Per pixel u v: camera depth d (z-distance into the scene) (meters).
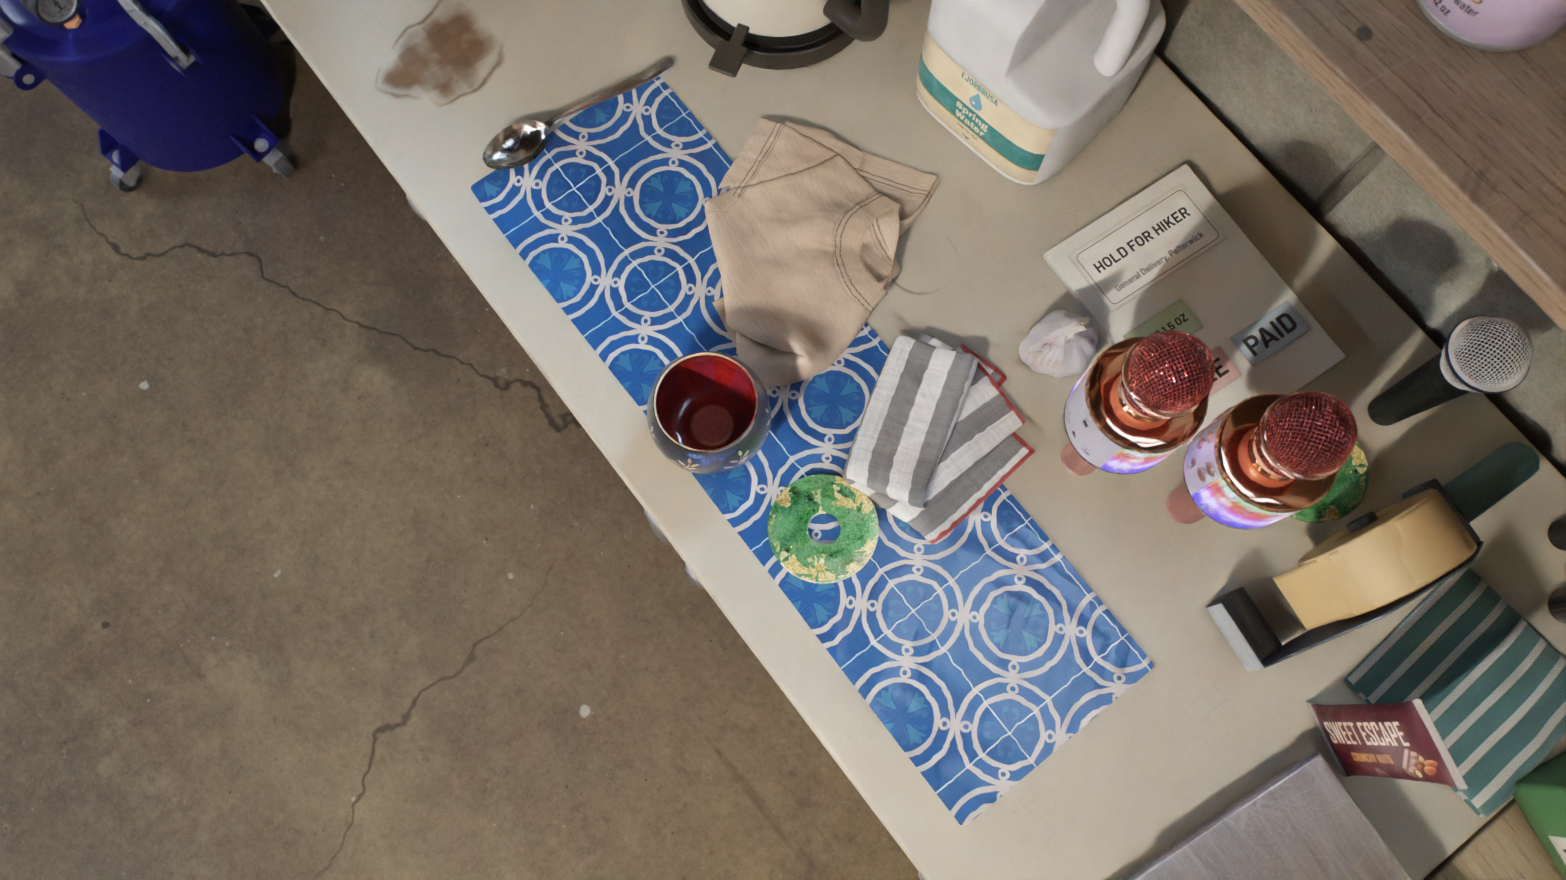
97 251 1.934
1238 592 0.855
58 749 1.736
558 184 0.971
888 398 0.907
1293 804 0.805
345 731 1.740
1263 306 0.934
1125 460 0.756
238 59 1.789
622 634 1.774
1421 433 0.916
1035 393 0.926
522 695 1.752
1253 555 0.893
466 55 1.003
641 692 1.752
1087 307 0.935
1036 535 0.896
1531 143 0.570
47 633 1.779
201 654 1.770
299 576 1.798
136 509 1.826
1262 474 0.723
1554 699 0.855
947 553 0.893
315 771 1.726
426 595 1.790
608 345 0.937
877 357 0.932
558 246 0.958
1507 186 0.564
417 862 1.694
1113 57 0.849
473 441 1.850
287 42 2.024
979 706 0.865
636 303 0.945
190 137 1.817
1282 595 0.885
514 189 0.971
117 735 1.741
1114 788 0.851
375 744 1.735
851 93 0.992
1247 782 0.852
